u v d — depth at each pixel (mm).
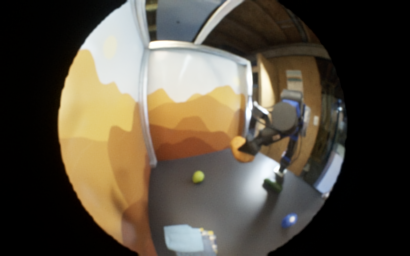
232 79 627
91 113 72
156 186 356
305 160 568
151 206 229
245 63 591
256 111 230
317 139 912
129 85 266
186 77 506
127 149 242
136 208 138
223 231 143
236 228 146
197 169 529
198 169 529
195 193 349
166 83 472
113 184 100
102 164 89
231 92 654
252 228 121
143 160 392
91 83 53
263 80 791
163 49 389
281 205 165
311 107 497
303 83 536
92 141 71
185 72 494
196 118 605
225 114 684
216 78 579
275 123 140
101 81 88
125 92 239
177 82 495
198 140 655
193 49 446
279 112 133
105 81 105
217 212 241
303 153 630
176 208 253
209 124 654
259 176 415
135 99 355
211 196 331
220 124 691
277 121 136
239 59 558
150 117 489
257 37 697
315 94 381
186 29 586
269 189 298
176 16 335
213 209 258
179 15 328
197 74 525
